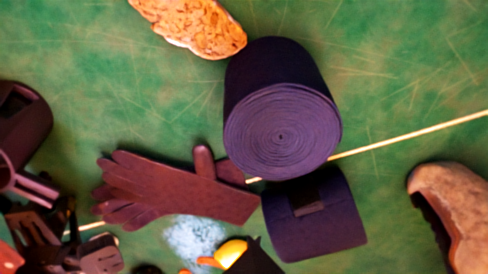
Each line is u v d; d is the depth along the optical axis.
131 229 0.539
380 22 0.362
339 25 0.364
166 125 0.442
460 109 0.435
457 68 0.397
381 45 0.379
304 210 0.427
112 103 0.420
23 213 0.380
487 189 0.427
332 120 0.296
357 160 0.488
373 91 0.416
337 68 0.396
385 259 0.655
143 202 0.499
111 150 0.467
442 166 0.461
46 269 0.383
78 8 0.346
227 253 0.568
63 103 0.418
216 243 0.608
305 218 0.424
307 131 0.301
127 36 0.367
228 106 0.306
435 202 0.446
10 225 0.388
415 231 0.600
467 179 0.433
